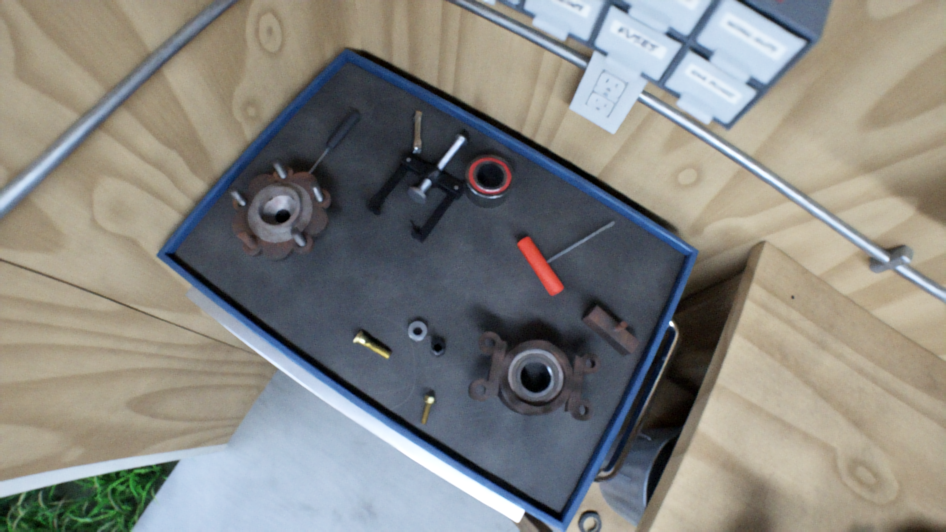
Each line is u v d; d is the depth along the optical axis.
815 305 0.606
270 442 1.280
